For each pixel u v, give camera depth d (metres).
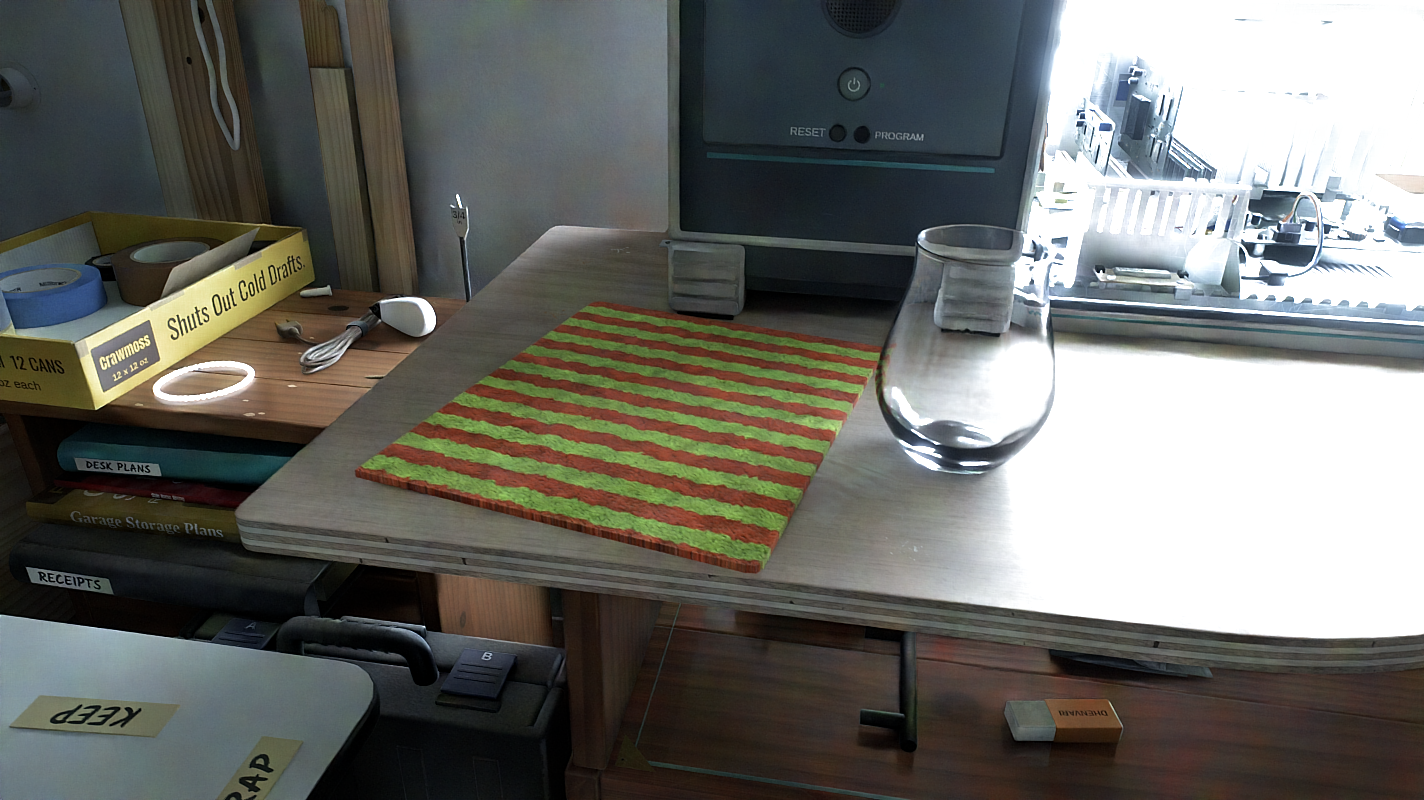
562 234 0.806
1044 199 0.777
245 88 1.133
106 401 0.889
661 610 0.655
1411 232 0.713
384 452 0.467
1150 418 0.523
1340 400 0.548
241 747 0.531
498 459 0.463
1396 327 0.595
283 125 1.212
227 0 1.090
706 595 0.398
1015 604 0.378
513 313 0.645
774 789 0.522
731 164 0.597
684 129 0.593
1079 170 0.854
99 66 1.218
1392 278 0.689
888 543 0.414
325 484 0.448
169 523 0.882
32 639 0.606
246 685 0.573
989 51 0.545
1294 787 0.531
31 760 0.521
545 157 1.173
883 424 0.512
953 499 0.446
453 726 0.753
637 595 0.404
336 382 0.940
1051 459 0.481
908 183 0.584
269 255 1.104
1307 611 0.378
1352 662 0.370
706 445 0.479
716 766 0.535
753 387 0.540
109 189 1.295
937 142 0.572
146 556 0.864
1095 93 0.936
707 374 0.554
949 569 0.398
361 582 0.959
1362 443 0.502
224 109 1.135
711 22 0.563
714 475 0.453
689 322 0.625
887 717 0.552
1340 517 0.439
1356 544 0.420
